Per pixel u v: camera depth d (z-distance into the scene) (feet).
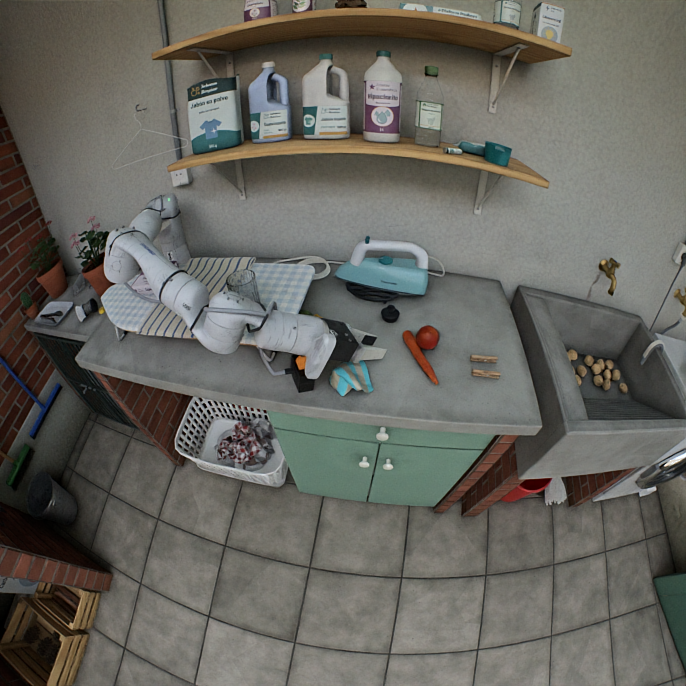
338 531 4.064
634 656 1.694
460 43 1.462
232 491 4.427
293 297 2.478
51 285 3.363
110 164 2.633
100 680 1.658
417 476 3.249
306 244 3.438
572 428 1.980
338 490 3.945
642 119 1.387
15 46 1.106
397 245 2.737
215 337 1.551
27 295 3.014
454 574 3.485
